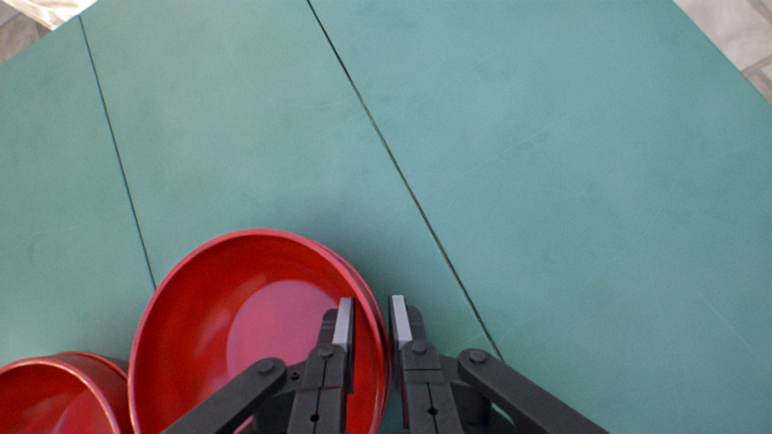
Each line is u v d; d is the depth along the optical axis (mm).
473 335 176
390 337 142
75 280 236
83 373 155
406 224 194
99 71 270
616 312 164
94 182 249
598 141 180
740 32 868
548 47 196
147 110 252
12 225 259
